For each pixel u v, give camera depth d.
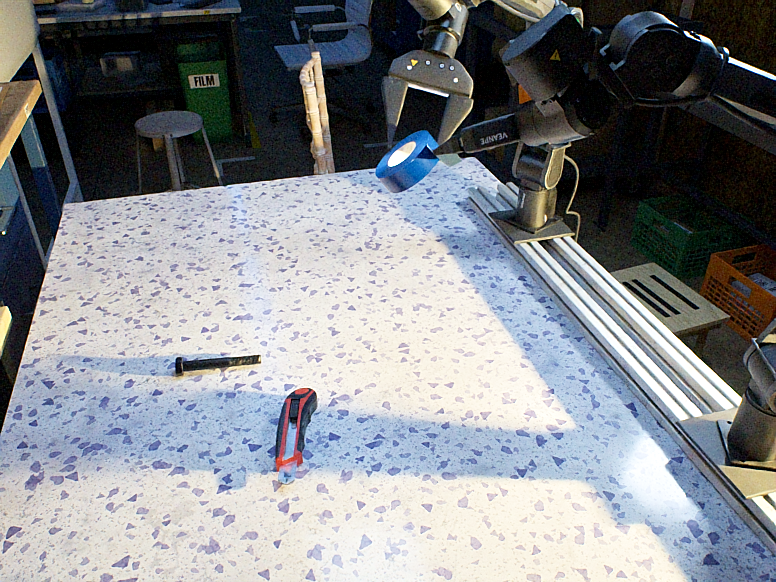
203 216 1.560
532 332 1.178
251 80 5.226
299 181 1.724
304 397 1.004
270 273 1.347
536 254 1.341
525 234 1.384
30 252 1.727
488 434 0.972
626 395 1.041
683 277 2.766
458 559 0.800
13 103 1.738
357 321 1.208
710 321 2.082
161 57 4.582
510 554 0.806
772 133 0.621
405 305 1.250
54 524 0.844
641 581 0.775
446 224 1.522
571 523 0.843
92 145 4.072
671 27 0.586
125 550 0.812
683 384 1.040
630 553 0.806
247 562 0.798
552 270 1.290
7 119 1.633
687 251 2.692
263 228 1.509
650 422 0.992
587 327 1.162
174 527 0.840
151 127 2.816
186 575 0.784
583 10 3.013
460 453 0.942
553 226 1.414
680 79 0.601
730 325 2.485
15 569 0.791
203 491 0.887
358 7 3.996
